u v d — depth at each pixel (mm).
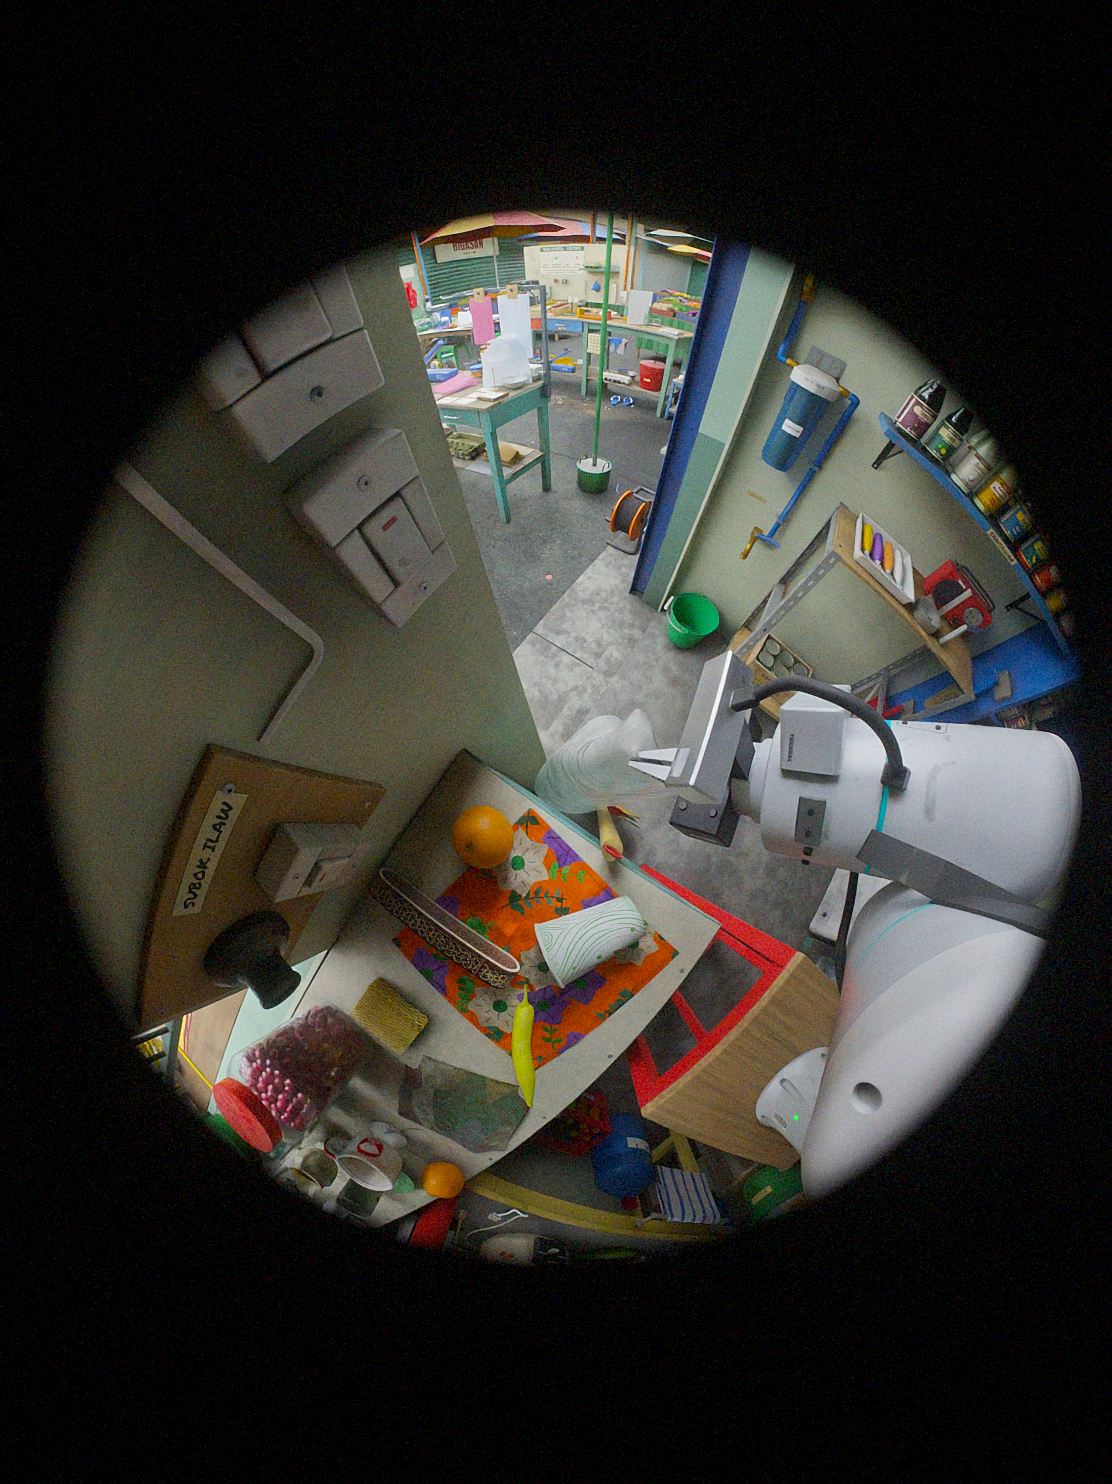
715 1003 1064
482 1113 269
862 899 900
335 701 177
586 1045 311
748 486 769
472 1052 307
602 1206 494
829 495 609
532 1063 278
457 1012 323
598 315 1385
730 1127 228
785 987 287
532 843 377
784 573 928
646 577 1414
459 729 372
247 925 148
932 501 379
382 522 106
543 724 1368
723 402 520
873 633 851
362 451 80
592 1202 510
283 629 117
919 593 524
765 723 1364
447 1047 307
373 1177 167
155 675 65
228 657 96
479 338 840
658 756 284
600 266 985
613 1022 320
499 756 587
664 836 1254
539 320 1497
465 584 225
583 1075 298
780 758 156
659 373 1688
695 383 536
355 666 177
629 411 2087
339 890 300
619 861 374
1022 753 58
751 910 1166
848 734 141
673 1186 407
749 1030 274
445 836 380
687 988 1091
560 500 1712
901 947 59
